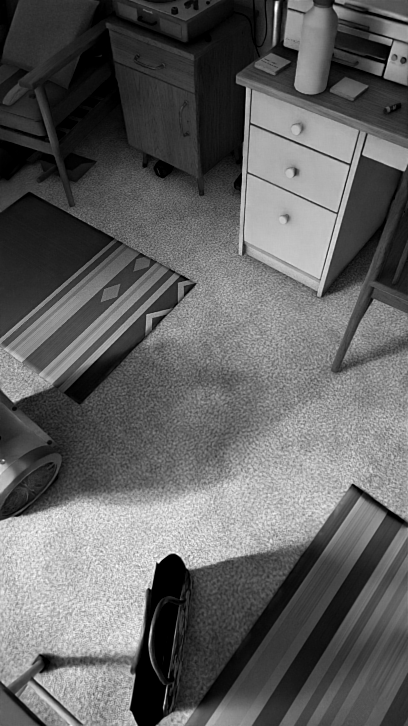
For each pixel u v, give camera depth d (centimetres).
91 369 175.8
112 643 130.2
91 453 159.1
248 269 199.6
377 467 153.7
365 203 169.9
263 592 135.6
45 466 133.0
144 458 157.6
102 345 181.3
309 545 141.5
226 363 175.9
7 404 142.5
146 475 154.6
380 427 160.9
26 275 201.1
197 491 151.3
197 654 128.2
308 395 168.0
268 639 129.3
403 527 143.4
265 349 178.6
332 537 142.5
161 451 158.7
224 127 205.5
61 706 104.8
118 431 162.9
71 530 146.2
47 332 185.2
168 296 192.8
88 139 250.3
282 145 151.4
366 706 121.0
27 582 138.9
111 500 150.6
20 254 207.6
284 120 144.7
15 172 236.0
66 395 170.8
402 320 183.7
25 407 168.8
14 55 202.6
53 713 122.4
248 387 170.3
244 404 166.9
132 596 136.1
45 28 196.0
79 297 193.9
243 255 203.9
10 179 235.1
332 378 171.3
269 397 168.0
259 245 191.7
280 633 129.9
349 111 129.5
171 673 107.6
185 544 143.1
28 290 196.7
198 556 141.2
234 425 162.8
